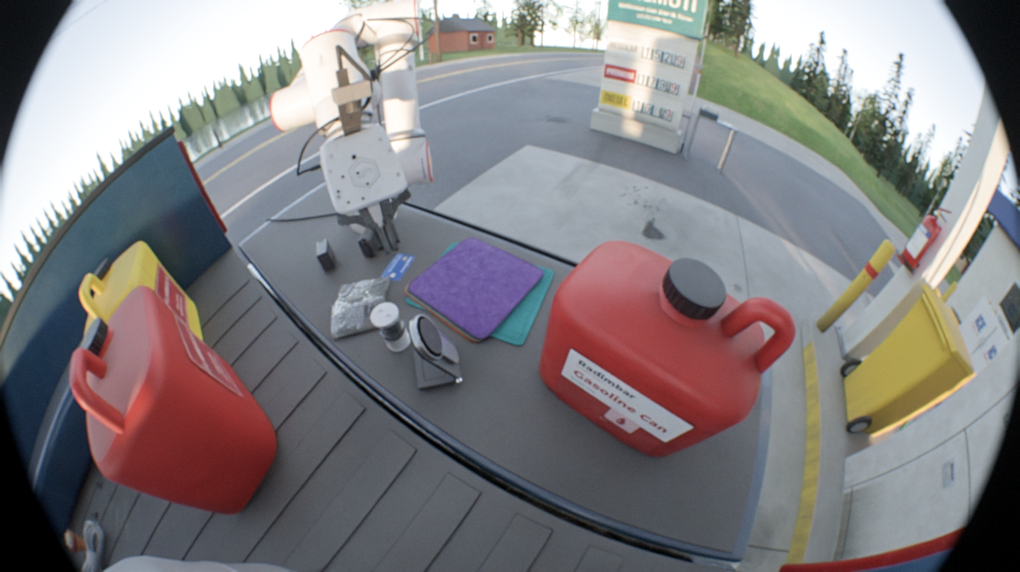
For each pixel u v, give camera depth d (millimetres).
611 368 298
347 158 303
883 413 572
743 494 300
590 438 406
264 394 425
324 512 300
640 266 328
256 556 210
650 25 2476
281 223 818
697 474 344
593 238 2085
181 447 167
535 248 706
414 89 608
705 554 249
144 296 217
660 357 261
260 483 306
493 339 534
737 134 5310
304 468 343
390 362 495
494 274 632
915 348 426
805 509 637
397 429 415
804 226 2496
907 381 429
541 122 4052
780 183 3392
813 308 1594
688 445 297
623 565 263
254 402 379
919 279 503
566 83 7150
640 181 2775
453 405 446
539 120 4130
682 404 250
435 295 591
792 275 1861
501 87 6304
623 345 278
